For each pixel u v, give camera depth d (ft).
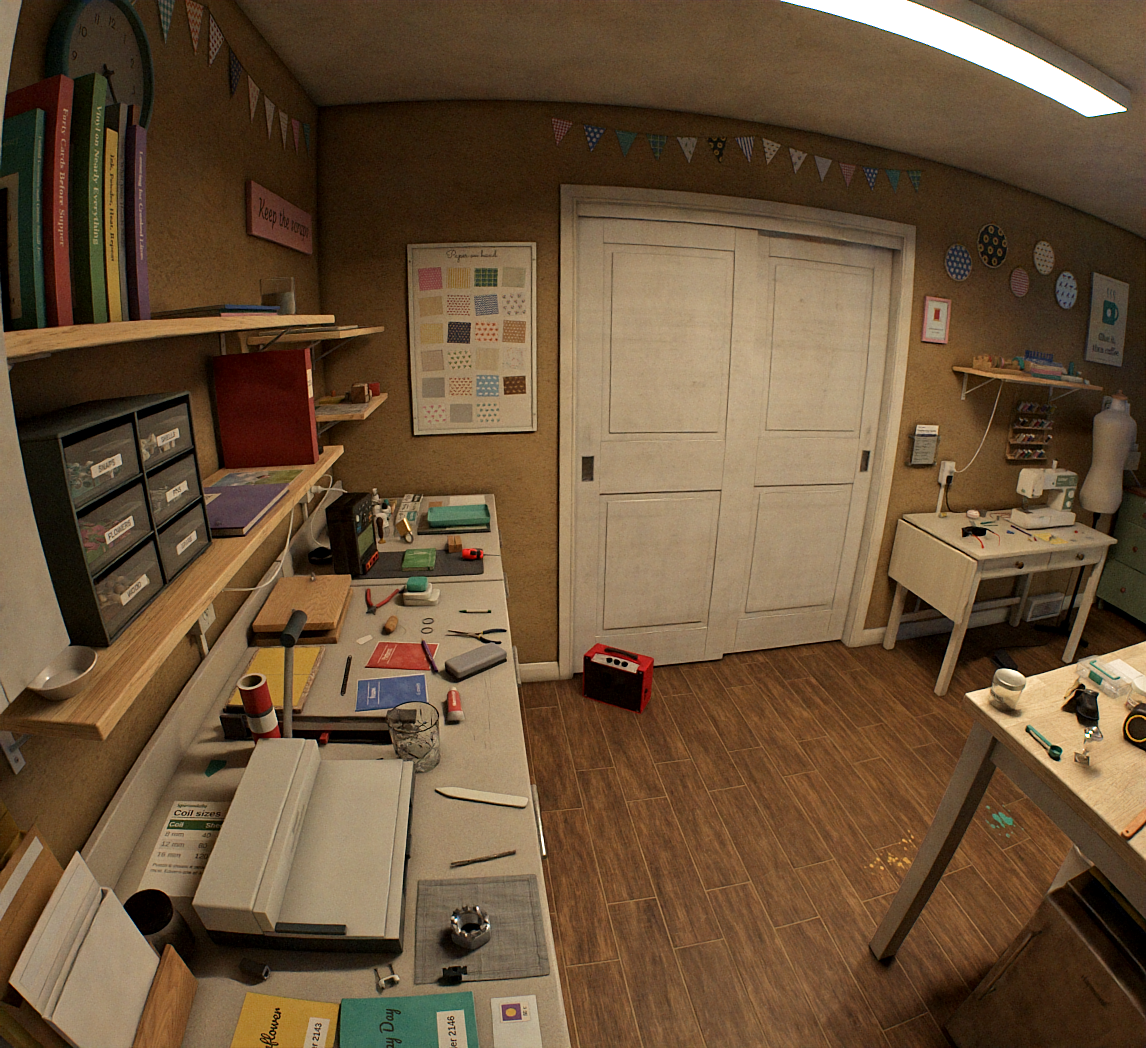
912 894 3.925
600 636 8.903
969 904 4.585
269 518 2.967
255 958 1.827
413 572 5.415
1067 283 7.998
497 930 2.079
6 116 1.119
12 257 1.235
